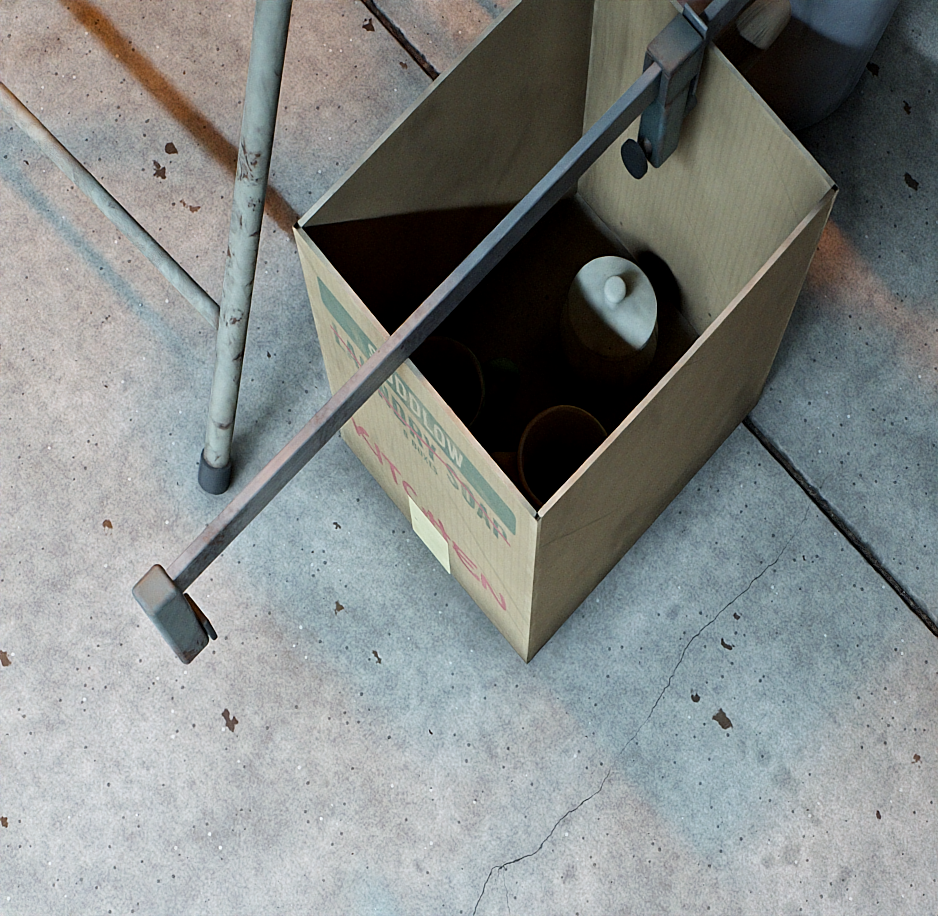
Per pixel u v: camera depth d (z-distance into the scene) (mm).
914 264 1115
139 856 990
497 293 1075
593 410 1065
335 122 1095
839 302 1104
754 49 885
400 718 1021
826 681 1052
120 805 995
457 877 1006
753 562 1063
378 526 1044
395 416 878
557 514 803
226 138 1085
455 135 877
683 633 1049
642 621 1048
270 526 1037
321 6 1110
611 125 801
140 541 1027
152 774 1000
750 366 964
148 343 1053
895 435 1089
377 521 1044
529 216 794
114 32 1092
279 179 1083
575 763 1026
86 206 1067
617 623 1046
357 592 1034
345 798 1008
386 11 1115
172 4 1100
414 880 1003
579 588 1000
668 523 1062
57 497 1028
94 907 982
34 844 986
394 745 1018
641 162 867
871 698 1053
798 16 979
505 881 1008
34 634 1010
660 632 1048
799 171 843
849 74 1077
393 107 1101
